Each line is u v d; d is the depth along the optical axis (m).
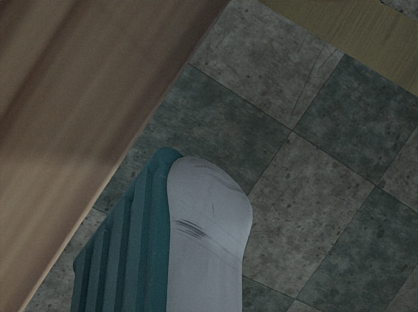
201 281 0.097
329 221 1.511
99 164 0.291
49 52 0.265
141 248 0.099
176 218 0.101
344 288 1.610
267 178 1.396
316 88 1.366
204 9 0.285
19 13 0.254
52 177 0.284
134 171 1.263
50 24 0.261
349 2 0.527
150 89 0.288
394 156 1.523
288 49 1.306
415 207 1.612
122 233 0.107
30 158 0.277
